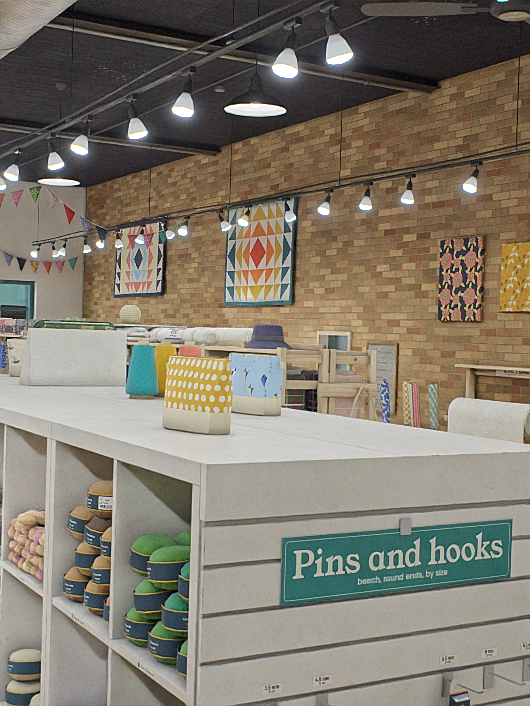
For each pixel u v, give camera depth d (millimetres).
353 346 10553
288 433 2159
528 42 8141
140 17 7820
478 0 7176
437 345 9408
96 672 2296
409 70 9114
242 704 1668
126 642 1931
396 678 1822
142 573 1888
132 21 7928
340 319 10765
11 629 2587
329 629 1737
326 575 1728
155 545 1886
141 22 7947
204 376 2087
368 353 5698
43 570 2327
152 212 14980
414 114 9762
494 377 8754
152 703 1990
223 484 1628
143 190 15279
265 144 12186
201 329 6325
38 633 2622
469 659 1894
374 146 10305
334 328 10858
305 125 11429
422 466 1826
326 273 11009
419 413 8925
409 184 7921
